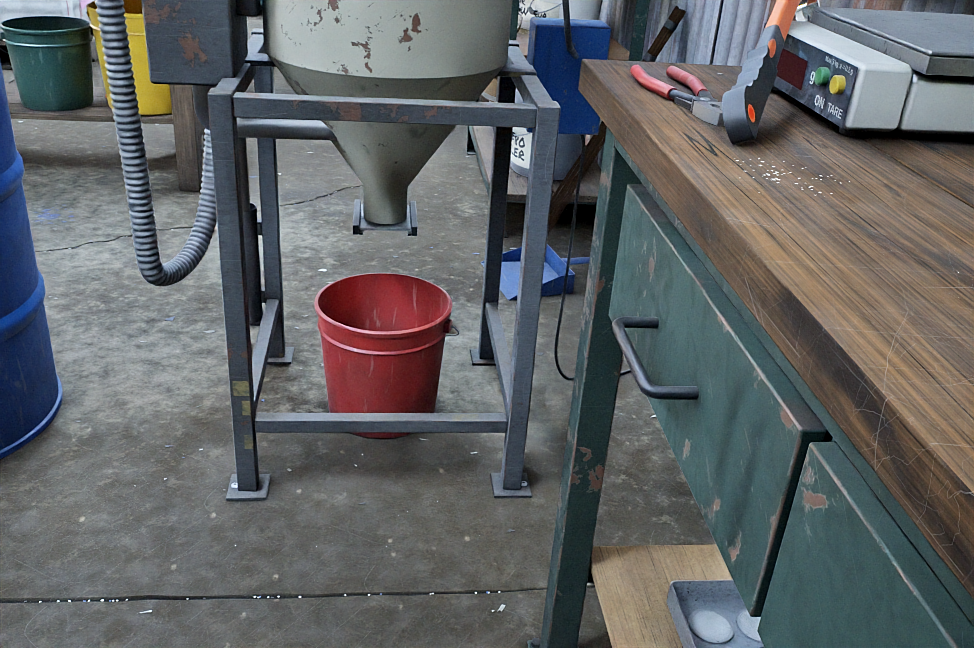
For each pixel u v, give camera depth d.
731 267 0.549
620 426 1.898
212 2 1.348
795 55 0.820
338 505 1.617
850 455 0.466
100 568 1.445
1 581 1.407
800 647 0.494
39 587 1.401
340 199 2.992
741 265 0.534
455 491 1.673
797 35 0.826
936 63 0.706
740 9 2.084
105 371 1.964
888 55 0.760
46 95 2.886
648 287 0.784
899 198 0.615
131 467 1.677
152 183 3.017
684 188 0.636
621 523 1.621
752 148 0.703
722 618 1.144
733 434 0.591
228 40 1.375
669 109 0.797
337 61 1.354
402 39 1.335
